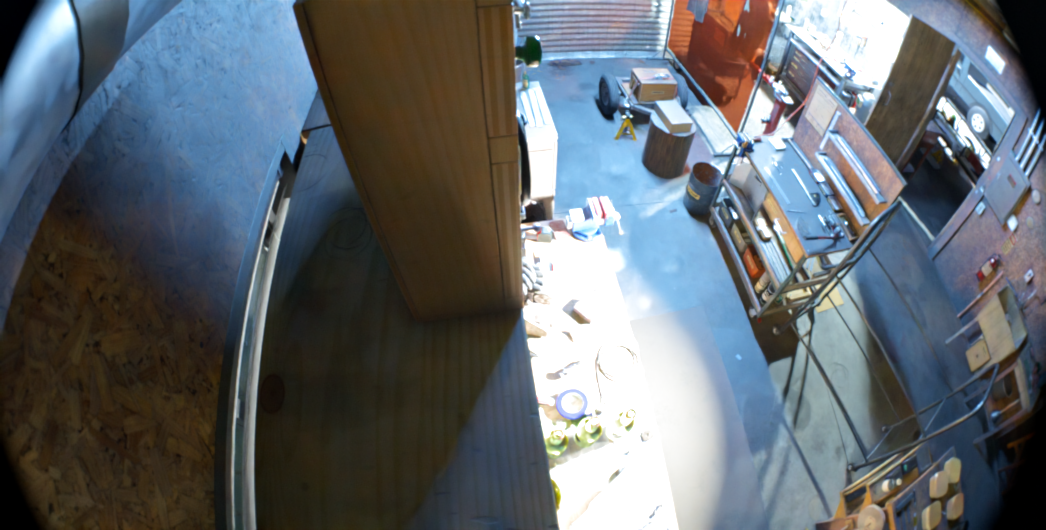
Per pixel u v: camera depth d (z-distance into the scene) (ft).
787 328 8.511
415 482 1.065
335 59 0.600
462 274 1.165
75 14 0.210
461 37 0.617
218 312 1.146
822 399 7.437
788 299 8.236
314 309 1.384
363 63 0.620
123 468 0.546
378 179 0.840
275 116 1.675
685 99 12.034
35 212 0.386
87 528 0.342
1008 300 5.375
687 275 9.440
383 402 1.201
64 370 0.441
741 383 7.893
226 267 1.231
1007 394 4.721
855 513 5.234
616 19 13.665
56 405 0.389
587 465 4.691
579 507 4.399
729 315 8.807
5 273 0.289
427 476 1.076
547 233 6.355
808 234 6.521
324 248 1.532
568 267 6.264
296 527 0.960
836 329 8.364
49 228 0.435
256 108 1.483
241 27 1.273
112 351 0.620
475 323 1.346
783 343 8.311
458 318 1.357
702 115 12.918
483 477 1.075
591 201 6.319
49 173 0.424
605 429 4.936
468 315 1.356
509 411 1.184
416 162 0.823
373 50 0.604
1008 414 4.797
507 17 0.598
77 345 0.500
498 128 0.787
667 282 9.357
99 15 0.264
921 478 3.825
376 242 1.538
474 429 1.156
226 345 1.159
